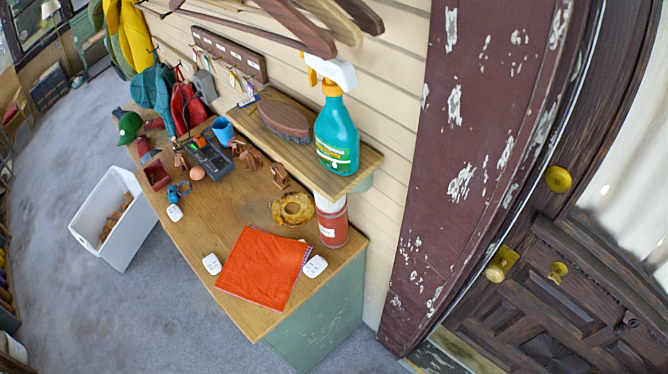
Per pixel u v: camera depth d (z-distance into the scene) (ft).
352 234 3.059
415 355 4.762
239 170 3.609
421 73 1.521
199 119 4.215
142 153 5.684
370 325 5.032
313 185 2.018
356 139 1.847
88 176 7.657
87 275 5.739
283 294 2.712
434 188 1.786
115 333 4.958
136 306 5.376
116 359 4.603
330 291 3.163
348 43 1.206
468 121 1.344
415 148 1.712
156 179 3.590
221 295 2.721
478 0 0.955
